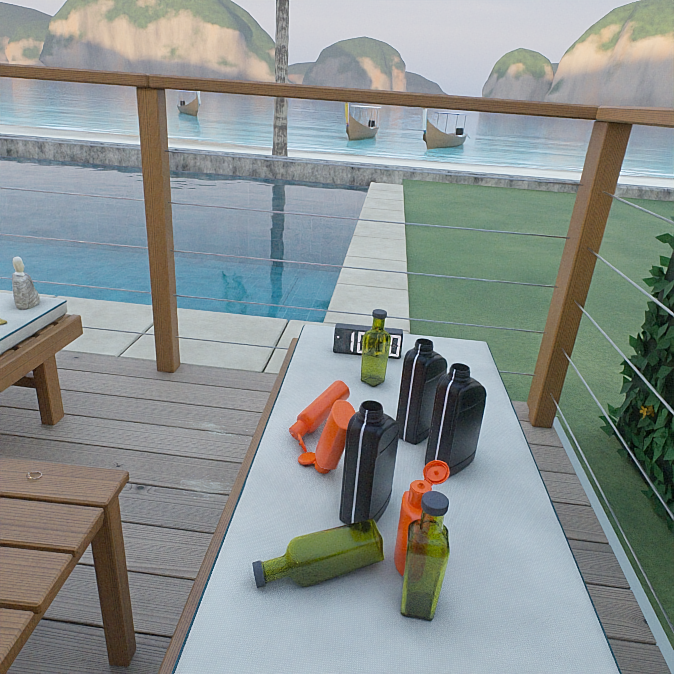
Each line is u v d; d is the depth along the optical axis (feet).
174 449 5.456
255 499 3.077
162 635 3.620
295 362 4.673
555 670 2.243
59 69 5.550
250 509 2.998
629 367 6.198
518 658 2.279
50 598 2.287
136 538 4.360
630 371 6.202
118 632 3.269
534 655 2.297
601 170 5.135
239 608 2.413
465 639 2.345
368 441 2.657
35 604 2.205
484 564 2.741
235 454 5.447
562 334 5.811
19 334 5.011
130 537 4.366
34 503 2.716
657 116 3.930
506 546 2.864
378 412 2.659
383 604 2.484
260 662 2.192
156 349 6.779
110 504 2.797
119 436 5.594
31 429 5.604
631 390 6.179
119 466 5.160
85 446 5.405
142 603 3.820
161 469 5.160
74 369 6.815
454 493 3.233
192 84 5.470
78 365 6.915
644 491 5.562
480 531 2.954
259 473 3.292
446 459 3.286
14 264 5.256
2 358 4.797
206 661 2.182
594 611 2.557
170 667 2.348
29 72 5.593
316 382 4.370
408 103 5.326
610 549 4.594
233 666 2.169
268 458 3.418
